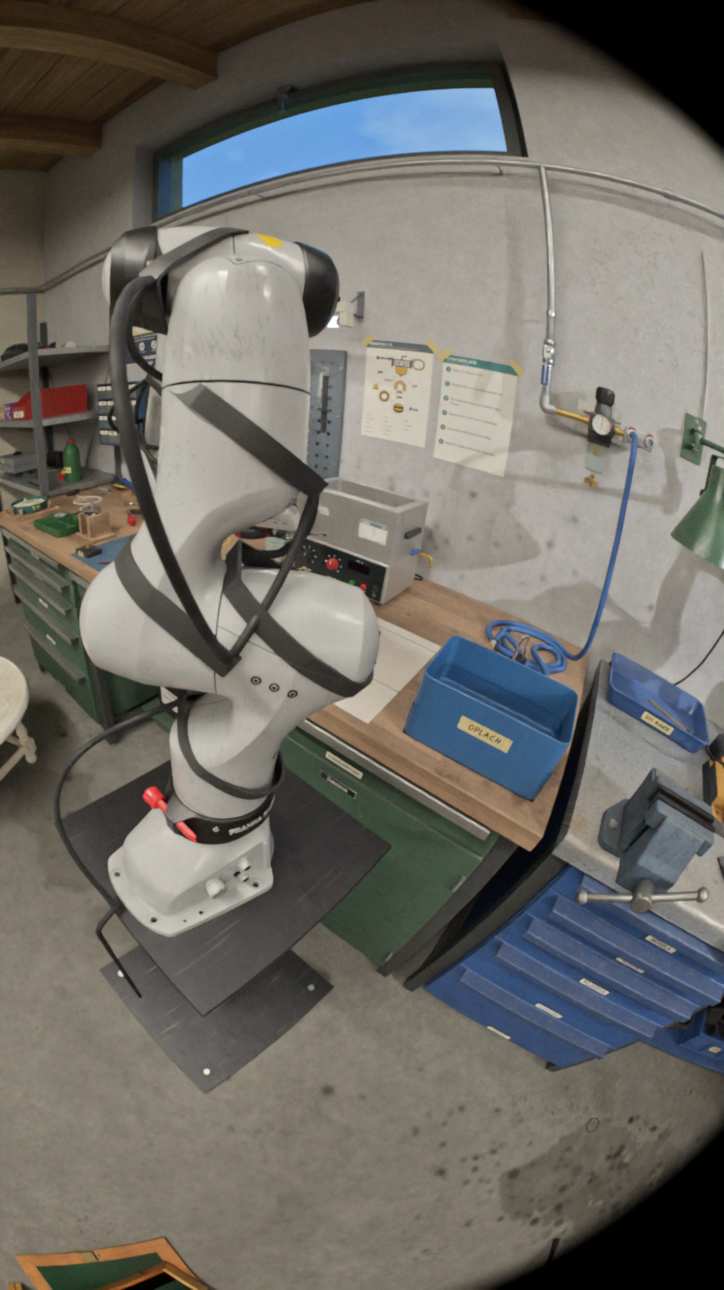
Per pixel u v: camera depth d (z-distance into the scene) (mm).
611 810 480
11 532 1711
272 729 362
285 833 572
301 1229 332
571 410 725
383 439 1156
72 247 1757
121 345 158
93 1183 458
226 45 548
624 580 770
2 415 2247
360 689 340
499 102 332
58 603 1553
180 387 265
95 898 1271
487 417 901
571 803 553
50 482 2141
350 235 890
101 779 1715
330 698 344
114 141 1187
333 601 325
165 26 408
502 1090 590
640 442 581
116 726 444
